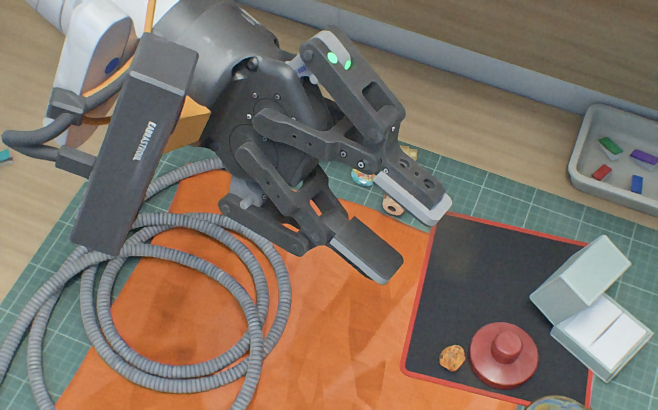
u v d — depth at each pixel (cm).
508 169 91.3
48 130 42.5
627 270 85.1
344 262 84.6
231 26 45.9
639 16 82.6
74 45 42.0
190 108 44.8
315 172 50.0
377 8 94.9
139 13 45.5
